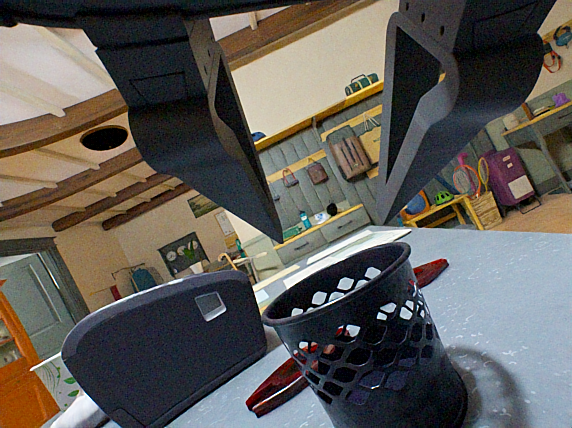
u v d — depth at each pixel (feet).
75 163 12.468
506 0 0.237
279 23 9.869
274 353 1.241
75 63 8.308
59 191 13.704
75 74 8.616
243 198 0.348
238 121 0.372
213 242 23.298
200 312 1.201
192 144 0.248
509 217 10.377
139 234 23.157
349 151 10.281
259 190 0.366
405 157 0.360
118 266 21.630
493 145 10.740
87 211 17.903
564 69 11.326
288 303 0.726
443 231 1.802
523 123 10.619
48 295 16.555
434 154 0.340
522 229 8.781
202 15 0.224
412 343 0.517
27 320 16.415
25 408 11.513
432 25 0.278
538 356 0.598
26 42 7.559
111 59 0.223
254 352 1.247
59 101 9.306
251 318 1.268
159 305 1.154
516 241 1.151
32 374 11.891
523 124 10.092
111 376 1.062
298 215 10.853
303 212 10.570
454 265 1.217
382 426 0.512
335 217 9.527
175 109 0.244
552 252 0.949
